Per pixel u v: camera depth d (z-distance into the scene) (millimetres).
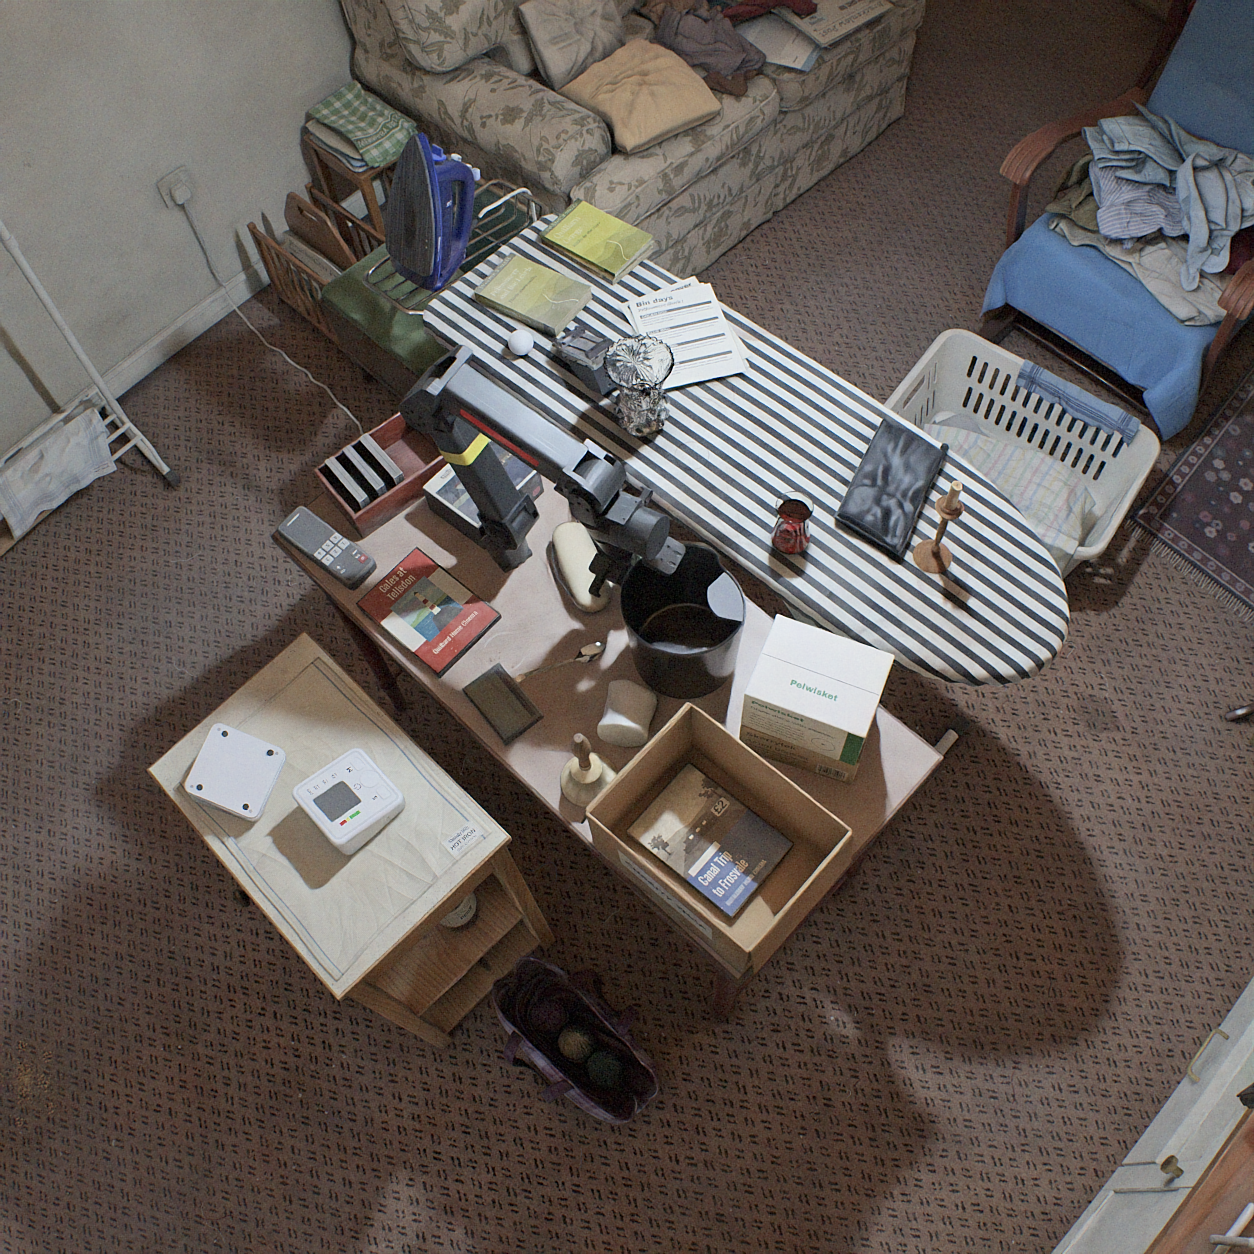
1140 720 2333
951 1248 1877
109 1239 1962
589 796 1571
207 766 1591
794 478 1749
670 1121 2029
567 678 1678
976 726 2356
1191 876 2164
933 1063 2041
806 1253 1896
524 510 1667
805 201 3127
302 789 1561
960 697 2390
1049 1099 1988
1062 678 2393
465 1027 2136
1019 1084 2007
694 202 2756
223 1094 2094
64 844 2361
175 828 2365
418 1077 2095
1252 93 2443
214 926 2258
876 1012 2096
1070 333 2599
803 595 1652
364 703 1679
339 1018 2157
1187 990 2058
